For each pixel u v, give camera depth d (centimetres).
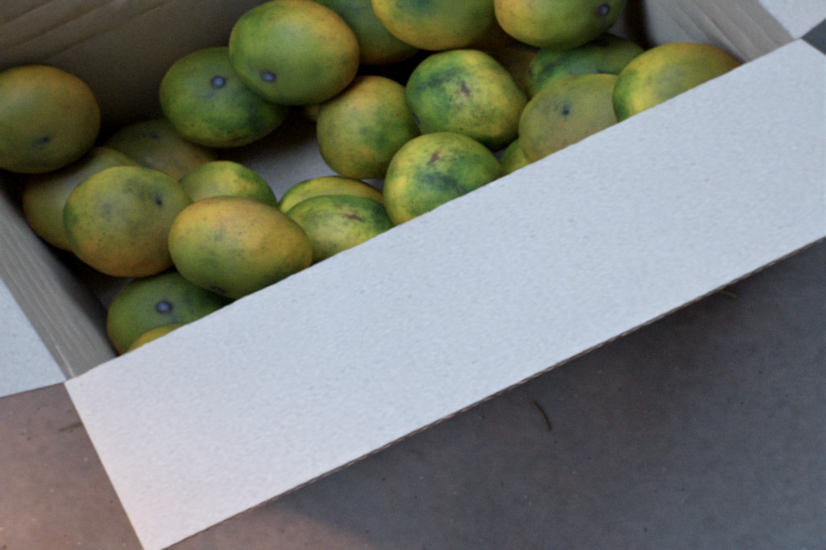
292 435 84.1
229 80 121.9
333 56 116.7
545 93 110.9
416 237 92.0
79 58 120.0
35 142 115.1
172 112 123.3
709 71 103.1
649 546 117.9
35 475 125.3
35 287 104.4
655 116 93.1
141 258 112.7
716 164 88.7
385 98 120.1
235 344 90.3
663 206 87.7
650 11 117.0
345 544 120.6
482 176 112.6
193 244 108.9
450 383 83.3
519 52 124.9
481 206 92.2
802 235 83.1
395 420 82.7
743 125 90.3
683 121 92.1
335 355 87.3
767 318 122.5
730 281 82.5
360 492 121.8
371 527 120.8
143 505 83.8
